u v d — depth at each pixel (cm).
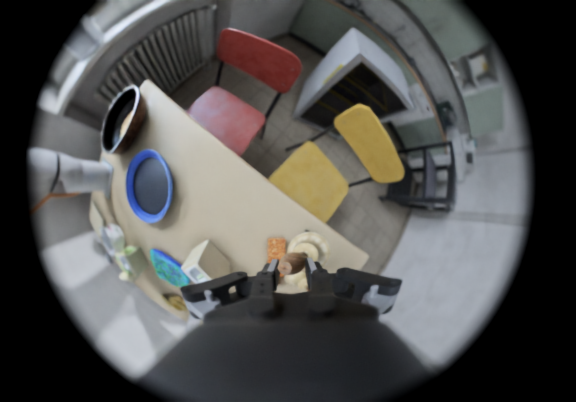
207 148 31.5
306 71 125.3
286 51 31.7
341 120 51.2
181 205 29.2
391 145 41.7
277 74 41.9
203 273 18.3
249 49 34.9
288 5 55.9
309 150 71.1
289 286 35.6
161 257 24.0
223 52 38.7
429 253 87.2
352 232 132.4
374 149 49.4
